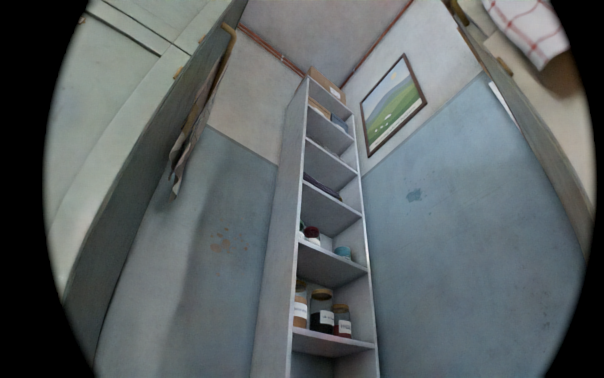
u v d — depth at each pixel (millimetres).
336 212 1346
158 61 528
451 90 1218
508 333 673
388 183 1376
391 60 1807
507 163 861
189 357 815
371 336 1040
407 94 1500
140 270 837
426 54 1485
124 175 416
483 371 689
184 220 1030
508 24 300
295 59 2268
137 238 876
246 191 1308
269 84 1894
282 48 2199
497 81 541
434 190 1106
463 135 1071
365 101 1902
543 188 726
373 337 1029
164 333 799
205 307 930
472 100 1088
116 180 382
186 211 1053
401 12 1878
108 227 424
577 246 583
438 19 1497
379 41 2046
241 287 1061
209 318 921
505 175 854
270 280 1050
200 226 1065
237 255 1116
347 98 2205
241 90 1650
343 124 1830
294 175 1251
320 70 2338
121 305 749
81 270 322
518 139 851
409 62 1607
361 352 1050
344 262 1124
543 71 292
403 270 1094
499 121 941
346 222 1411
